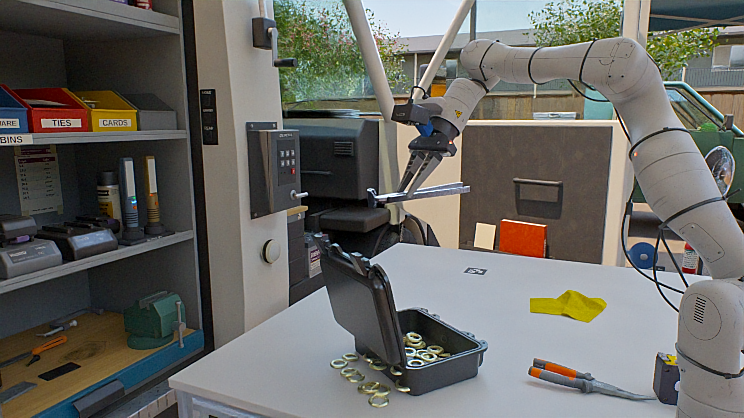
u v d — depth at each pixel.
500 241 2.326
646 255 4.514
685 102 8.155
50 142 1.167
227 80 1.498
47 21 1.303
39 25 1.358
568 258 2.180
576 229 2.140
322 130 2.777
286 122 2.924
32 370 1.385
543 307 1.432
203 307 1.801
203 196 1.715
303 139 2.791
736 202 5.426
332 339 1.235
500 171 2.343
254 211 1.597
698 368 0.651
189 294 1.661
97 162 1.737
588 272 1.778
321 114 2.925
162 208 1.647
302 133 2.808
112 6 1.288
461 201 2.509
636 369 1.086
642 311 1.415
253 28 1.542
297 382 1.032
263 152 1.546
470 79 1.070
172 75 1.537
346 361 1.112
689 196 0.696
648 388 1.009
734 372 0.614
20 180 1.614
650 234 6.149
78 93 1.485
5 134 1.077
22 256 1.161
